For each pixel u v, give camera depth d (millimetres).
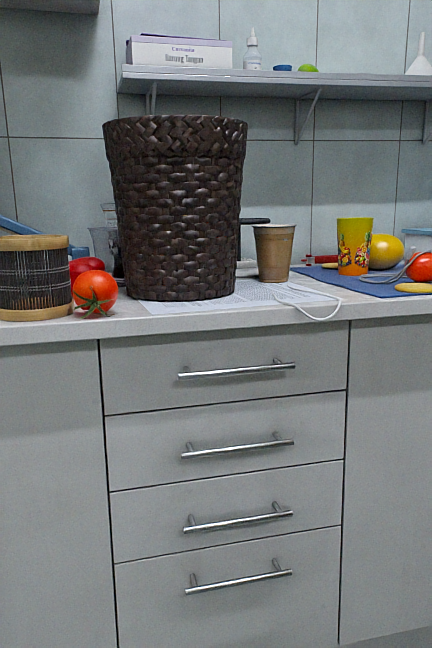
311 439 984
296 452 983
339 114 1387
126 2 1213
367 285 1059
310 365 950
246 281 1157
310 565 1046
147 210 892
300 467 992
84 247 1188
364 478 1032
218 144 871
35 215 1264
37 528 894
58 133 1238
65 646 955
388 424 1018
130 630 980
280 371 938
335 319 897
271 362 930
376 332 967
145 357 874
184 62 1126
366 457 1022
